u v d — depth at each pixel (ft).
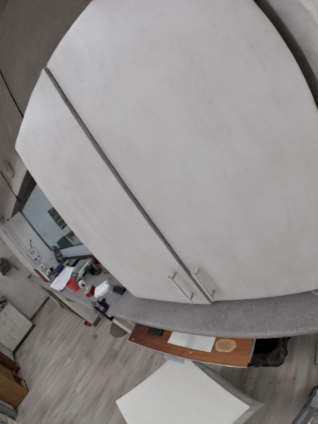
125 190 1.495
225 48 0.673
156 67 0.872
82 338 7.000
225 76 0.769
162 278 2.085
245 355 1.518
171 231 1.593
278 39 0.519
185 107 0.961
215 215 1.309
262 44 0.577
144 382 2.182
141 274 2.258
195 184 1.234
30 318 10.977
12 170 5.143
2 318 8.141
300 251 1.146
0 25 1.847
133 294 2.890
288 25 0.478
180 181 1.269
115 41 0.831
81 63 0.993
